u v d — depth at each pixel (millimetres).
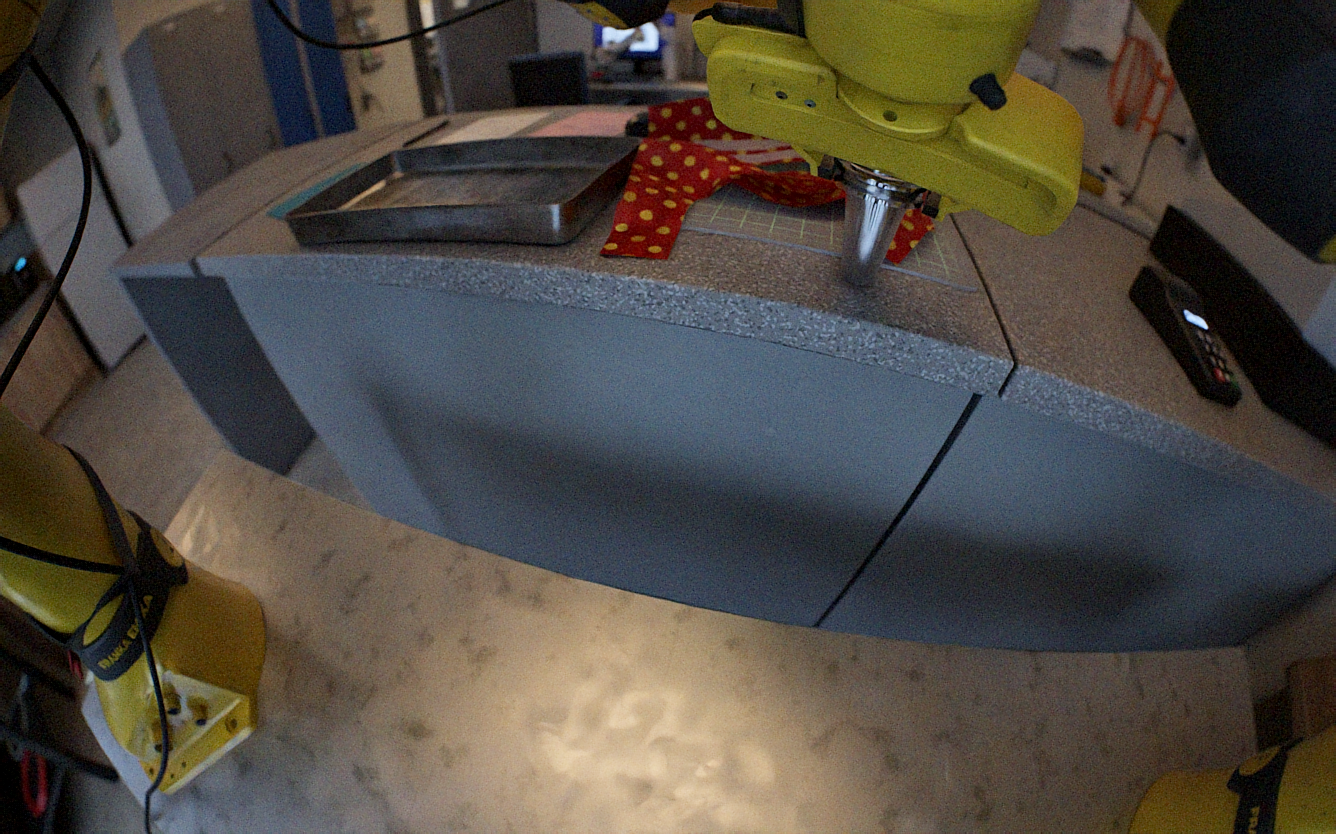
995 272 359
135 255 560
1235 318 316
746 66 180
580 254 343
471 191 443
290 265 405
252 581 313
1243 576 340
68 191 1022
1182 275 424
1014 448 357
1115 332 316
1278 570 301
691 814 234
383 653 290
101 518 148
